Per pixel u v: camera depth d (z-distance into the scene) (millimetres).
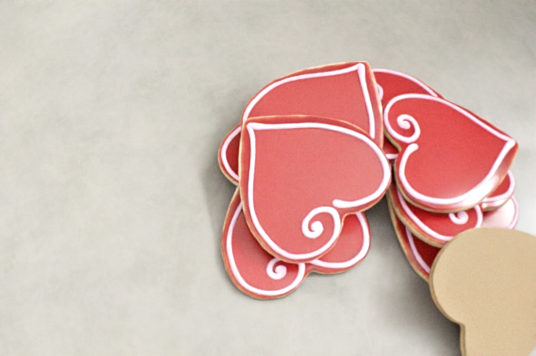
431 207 288
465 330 266
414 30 404
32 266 309
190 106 368
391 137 320
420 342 284
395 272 305
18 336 285
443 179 298
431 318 291
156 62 389
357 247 307
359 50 393
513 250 281
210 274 307
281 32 403
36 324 290
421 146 313
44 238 318
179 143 353
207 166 343
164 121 362
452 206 287
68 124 362
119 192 334
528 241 284
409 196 292
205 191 334
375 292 300
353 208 293
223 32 404
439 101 337
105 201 331
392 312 293
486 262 277
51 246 316
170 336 288
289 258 289
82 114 366
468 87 375
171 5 421
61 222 324
